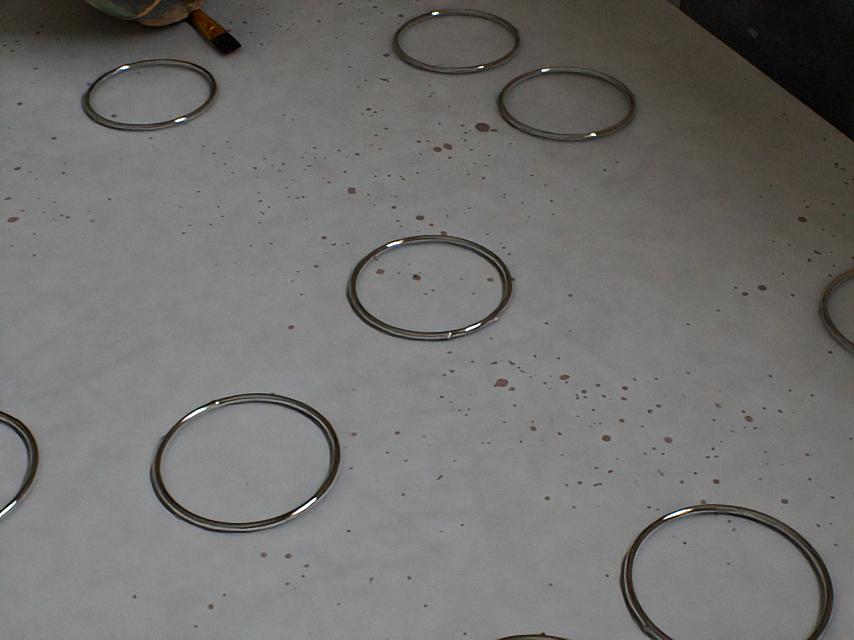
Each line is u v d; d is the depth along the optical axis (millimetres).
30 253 570
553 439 479
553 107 650
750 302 535
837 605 420
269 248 569
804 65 813
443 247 567
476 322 524
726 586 427
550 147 623
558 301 538
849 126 790
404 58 686
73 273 559
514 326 527
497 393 498
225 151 627
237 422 489
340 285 549
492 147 624
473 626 418
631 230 573
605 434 480
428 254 563
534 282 547
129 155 626
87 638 417
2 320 536
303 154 623
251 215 587
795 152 616
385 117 646
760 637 412
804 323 524
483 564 436
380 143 629
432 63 685
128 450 479
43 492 464
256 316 535
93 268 561
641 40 699
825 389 495
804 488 458
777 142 623
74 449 480
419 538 445
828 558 435
